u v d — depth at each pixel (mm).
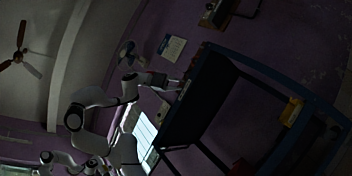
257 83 813
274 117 768
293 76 712
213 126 1051
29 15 1215
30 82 1773
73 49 2146
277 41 800
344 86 449
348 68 425
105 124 2422
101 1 1997
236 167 712
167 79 820
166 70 1506
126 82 778
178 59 1415
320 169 252
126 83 781
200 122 927
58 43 1886
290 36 733
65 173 1766
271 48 829
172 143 849
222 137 986
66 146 2274
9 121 1508
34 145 1695
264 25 872
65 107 2553
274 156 370
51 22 1597
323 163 251
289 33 738
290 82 371
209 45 610
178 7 1581
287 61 746
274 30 817
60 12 1619
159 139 727
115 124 2285
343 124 223
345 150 274
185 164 1152
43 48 1717
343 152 283
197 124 916
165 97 1447
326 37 540
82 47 2248
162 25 1724
